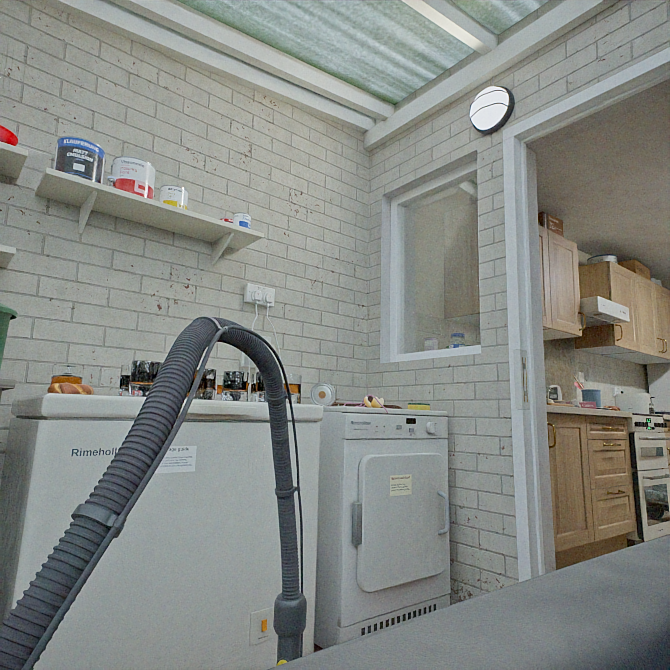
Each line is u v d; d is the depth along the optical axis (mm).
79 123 1871
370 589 1732
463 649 127
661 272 5147
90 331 1808
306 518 1596
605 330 4087
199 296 2094
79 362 1774
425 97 2511
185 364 462
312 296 2486
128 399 1285
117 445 1258
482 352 2109
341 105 2710
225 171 2246
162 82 2102
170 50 2110
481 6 2089
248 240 2125
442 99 2418
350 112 2750
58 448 1176
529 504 1886
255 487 1492
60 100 1839
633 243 4353
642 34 1779
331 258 2597
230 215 2236
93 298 1827
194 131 2170
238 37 2135
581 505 2827
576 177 3220
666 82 1875
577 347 4243
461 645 130
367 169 2853
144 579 1265
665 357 4701
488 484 2011
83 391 1388
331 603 1730
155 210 1844
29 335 1687
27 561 1119
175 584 1312
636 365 5077
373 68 2435
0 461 1600
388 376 2526
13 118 1737
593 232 4121
